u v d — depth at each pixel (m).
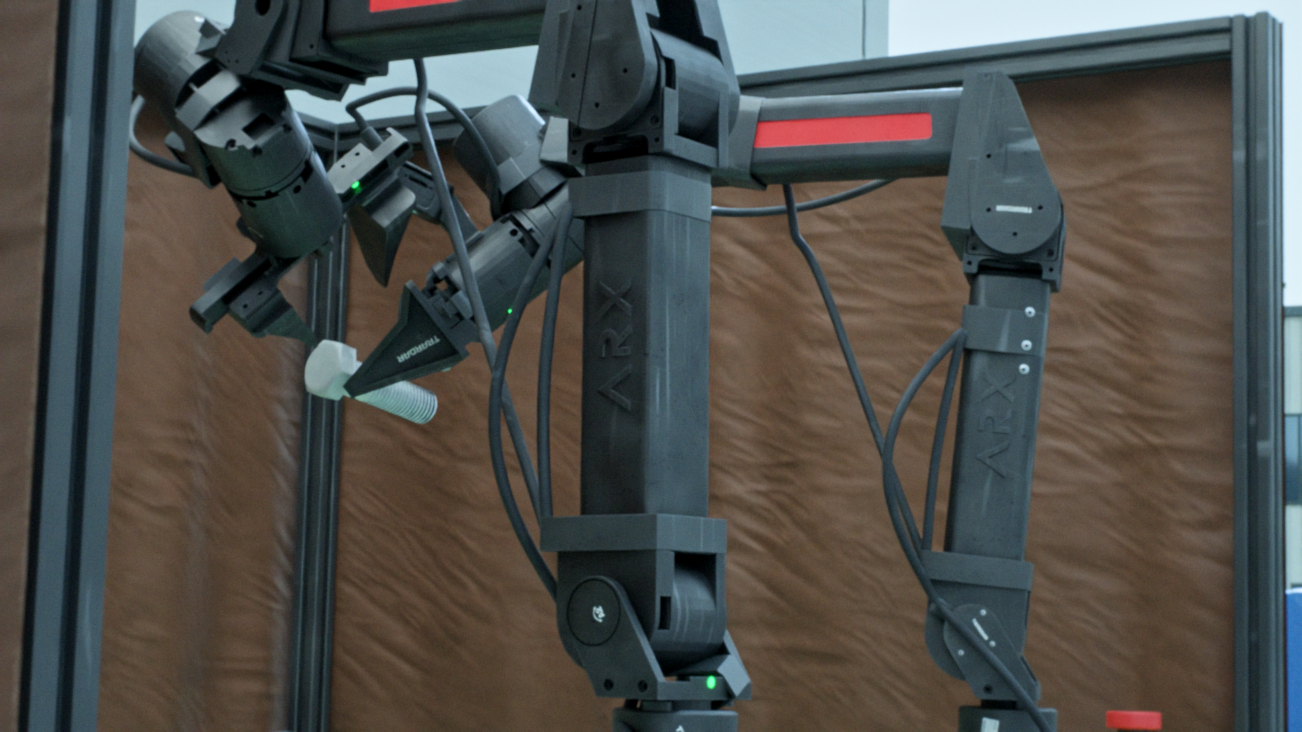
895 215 2.086
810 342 2.108
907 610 2.036
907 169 1.546
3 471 0.763
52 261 0.774
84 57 0.786
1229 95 1.936
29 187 0.773
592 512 1.171
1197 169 1.941
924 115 1.532
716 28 1.236
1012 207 1.495
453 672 2.278
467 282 1.255
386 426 2.365
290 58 1.331
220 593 2.285
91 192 0.794
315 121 2.361
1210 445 1.904
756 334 2.150
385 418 2.366
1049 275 1.498
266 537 2.329
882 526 2.055
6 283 0.773
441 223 1.588
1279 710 1.831
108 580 2.157
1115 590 1.943
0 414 0.767
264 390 2.340
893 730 2.026
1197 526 1.898
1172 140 1.951
